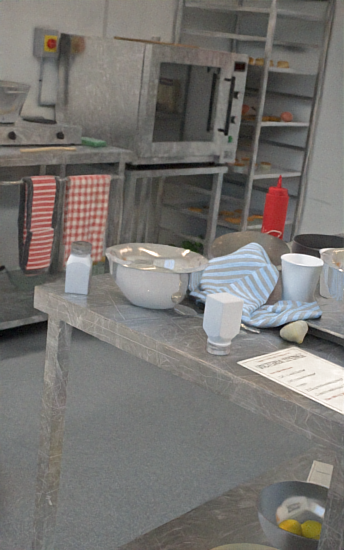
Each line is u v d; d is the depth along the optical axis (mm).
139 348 1402
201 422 3116
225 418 3173
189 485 2663
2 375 3318
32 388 3233
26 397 3149
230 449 2934
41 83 3879
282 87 4670
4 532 2303
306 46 4430
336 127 4466
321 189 4585
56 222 3259
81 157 3357
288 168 4717
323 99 4498
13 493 2499
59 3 3852
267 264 1627
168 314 1507
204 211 4654
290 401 1196
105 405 3161
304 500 2126
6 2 3641
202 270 1508
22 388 3222
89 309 1483
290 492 2124
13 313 3456
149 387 3372
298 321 1429
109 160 3477
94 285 1626
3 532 2303
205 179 5007
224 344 1331
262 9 4036
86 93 3798
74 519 2404
